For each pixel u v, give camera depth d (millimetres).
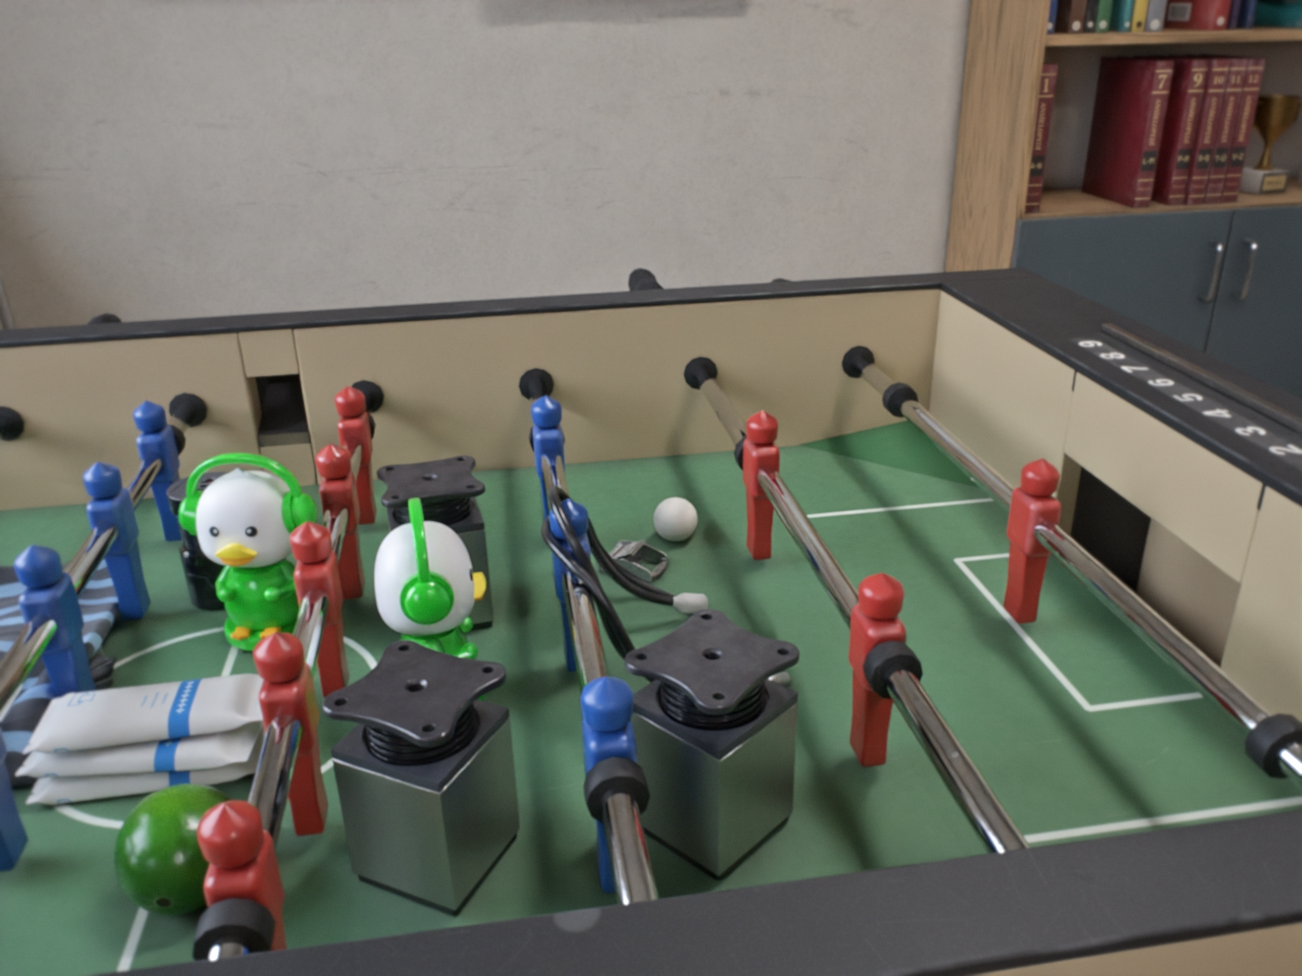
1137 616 569
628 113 2127
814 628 722
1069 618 726
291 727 496
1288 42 2256
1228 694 502
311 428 936
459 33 2018
